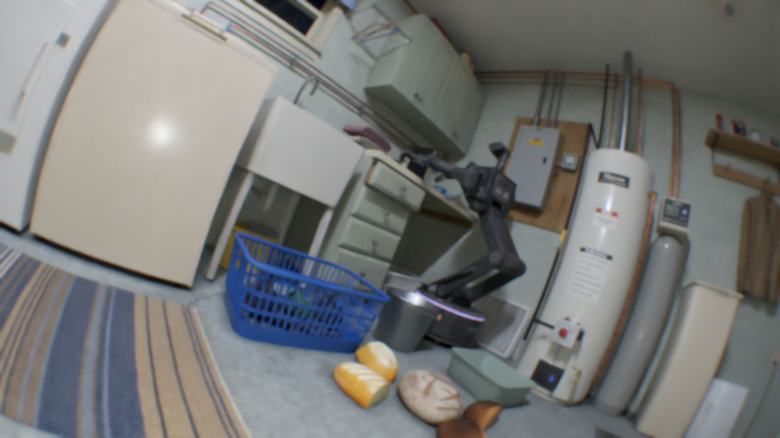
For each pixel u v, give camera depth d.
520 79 2.611
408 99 2.132
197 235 0.973
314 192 1.442
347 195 1.709
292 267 2.167
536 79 2.484
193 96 0.855
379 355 1.052
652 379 1.108
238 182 1.772
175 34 0.746
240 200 1.222
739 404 0.476
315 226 1.828
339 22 1.939
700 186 1.278
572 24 1.686
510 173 2.284
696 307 0.917
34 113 0.452
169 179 0.866
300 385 0.765
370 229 1.757
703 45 0.977
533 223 2.149
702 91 1.301
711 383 0.723
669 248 1.191
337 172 1.494
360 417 0.717
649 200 1.280
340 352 1.107
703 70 1.142
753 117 0.909
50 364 0.274
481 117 2.809
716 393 0.638
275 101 1.212
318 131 1.364
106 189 0.716
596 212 1.379
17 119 0.395
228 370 0.671
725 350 0.845
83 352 0.378
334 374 0.883
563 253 1.522
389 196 1.826
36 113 0.458
